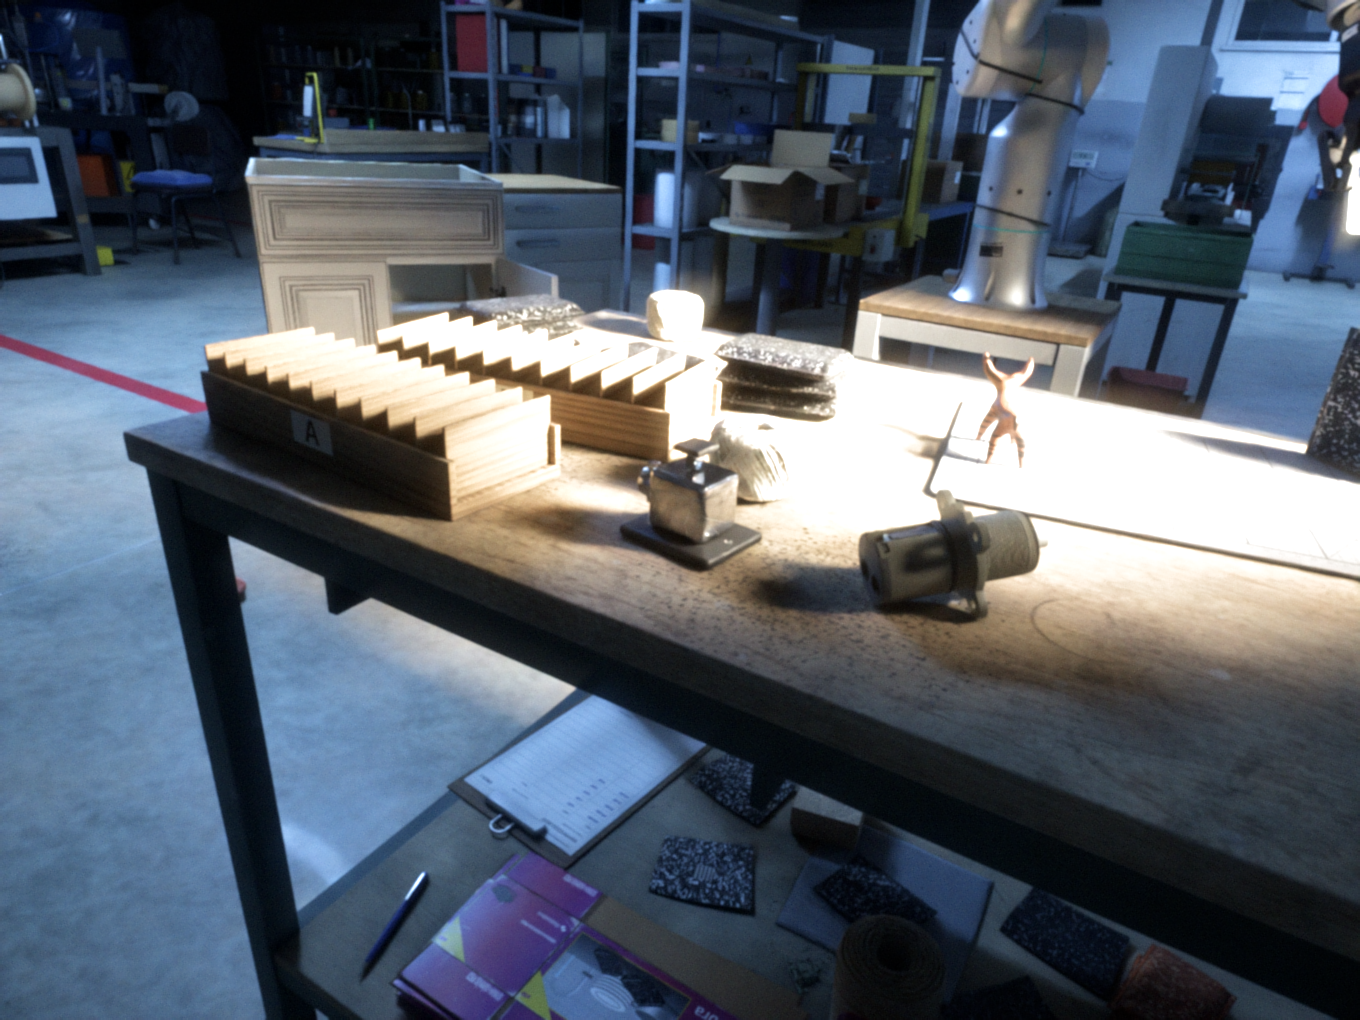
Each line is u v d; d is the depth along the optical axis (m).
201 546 0.768
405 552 0.588
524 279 2.250
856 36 9.428
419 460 0.611
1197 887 0.377
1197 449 0.835
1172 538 0.644
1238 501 0.719
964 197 6.049
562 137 6.136
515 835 1.137
